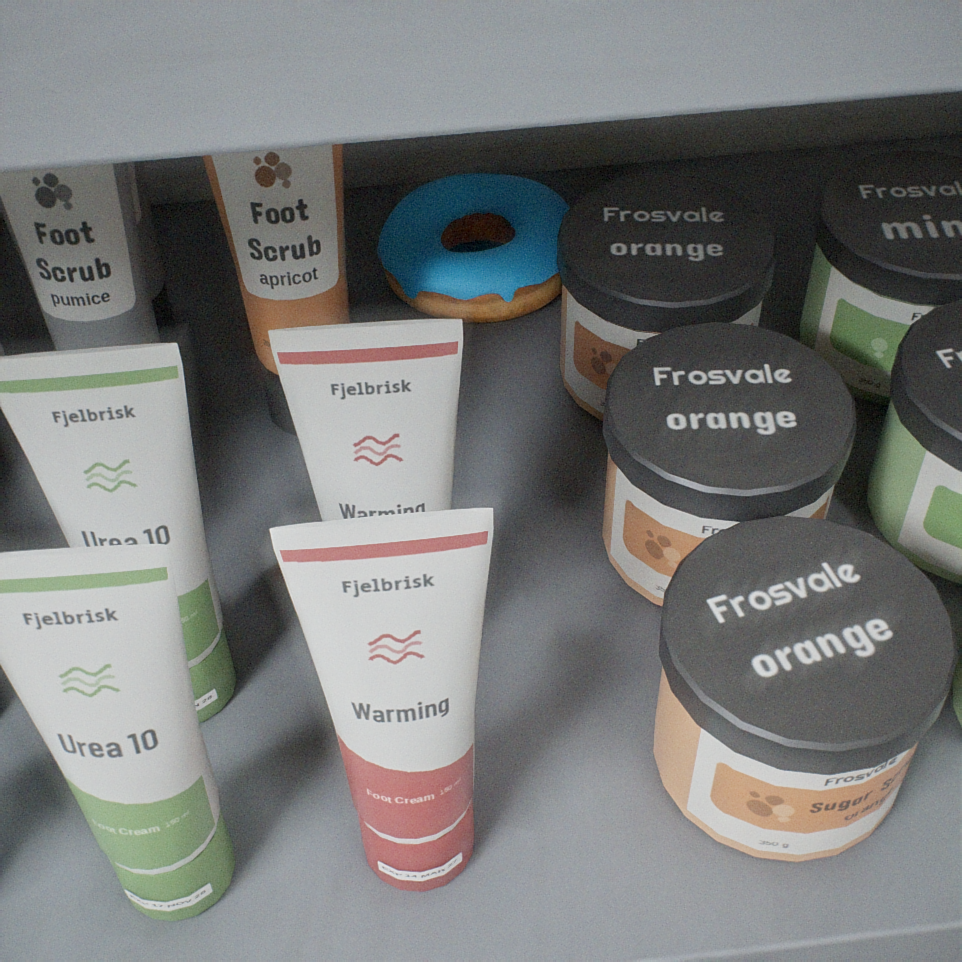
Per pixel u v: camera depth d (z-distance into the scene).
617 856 0.449
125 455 0.399
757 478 0.460
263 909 0.439
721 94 0.194
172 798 0.389
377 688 0.366
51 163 0.191
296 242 0.518
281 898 0.442
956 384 0.490
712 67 0.191
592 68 0.189
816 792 0.410
